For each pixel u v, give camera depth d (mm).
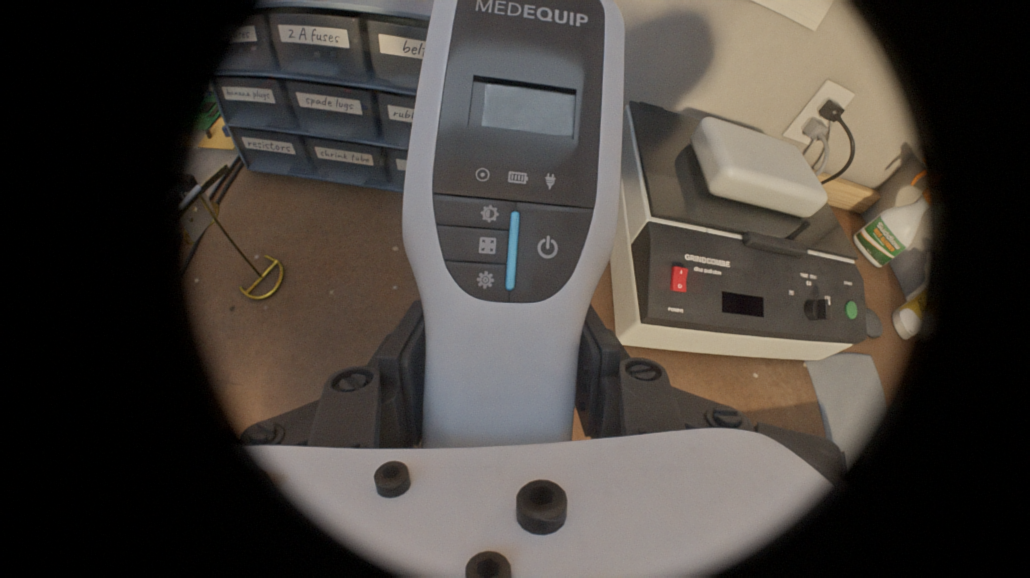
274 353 260
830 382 374
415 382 85
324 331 284
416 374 87
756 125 520
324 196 369
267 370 250
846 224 611
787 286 317
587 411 91
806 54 419
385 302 315
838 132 520
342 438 53
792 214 362
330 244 336
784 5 367
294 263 313
